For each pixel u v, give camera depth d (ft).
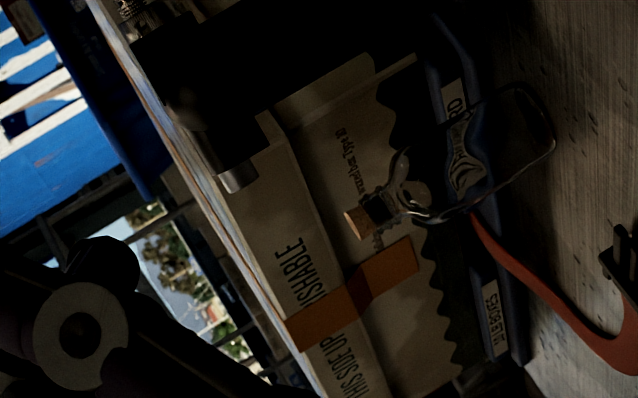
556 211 2.204
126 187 17.604
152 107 2.595
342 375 2.776
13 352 0.743
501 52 1.990
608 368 2.468
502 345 3.071
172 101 1.480
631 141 1.677
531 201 2.321
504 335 3.031
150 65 1.484
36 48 45.180
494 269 2.746
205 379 0.689
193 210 14.492
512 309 2.865
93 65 11.889
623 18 1.476
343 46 1.496
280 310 2.438
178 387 0.688
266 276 2.313
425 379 3.074
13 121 45.504
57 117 44.075
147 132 11.924
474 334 3.023
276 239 2.239
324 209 2.284
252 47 1.465
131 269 0.924
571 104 1.820
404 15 1.510
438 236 2.573
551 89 1.866
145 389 0.692
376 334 2.758
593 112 1.753
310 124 2.075
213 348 0.718
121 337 0.704
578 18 1.609
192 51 1.467
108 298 0.710
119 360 0.700
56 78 42.542
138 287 13.223
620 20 1.487
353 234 2.399
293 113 2.076
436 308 2.813
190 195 14.264
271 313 2.950
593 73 1.669
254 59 1.466
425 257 2.611
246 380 0.696
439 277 2.709
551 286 2.536
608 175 1.841
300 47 1.475
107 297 0.710
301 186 2.156
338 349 2.673
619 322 2.215
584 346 2.553
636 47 1.488
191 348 0.704
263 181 2.090
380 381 2.900
